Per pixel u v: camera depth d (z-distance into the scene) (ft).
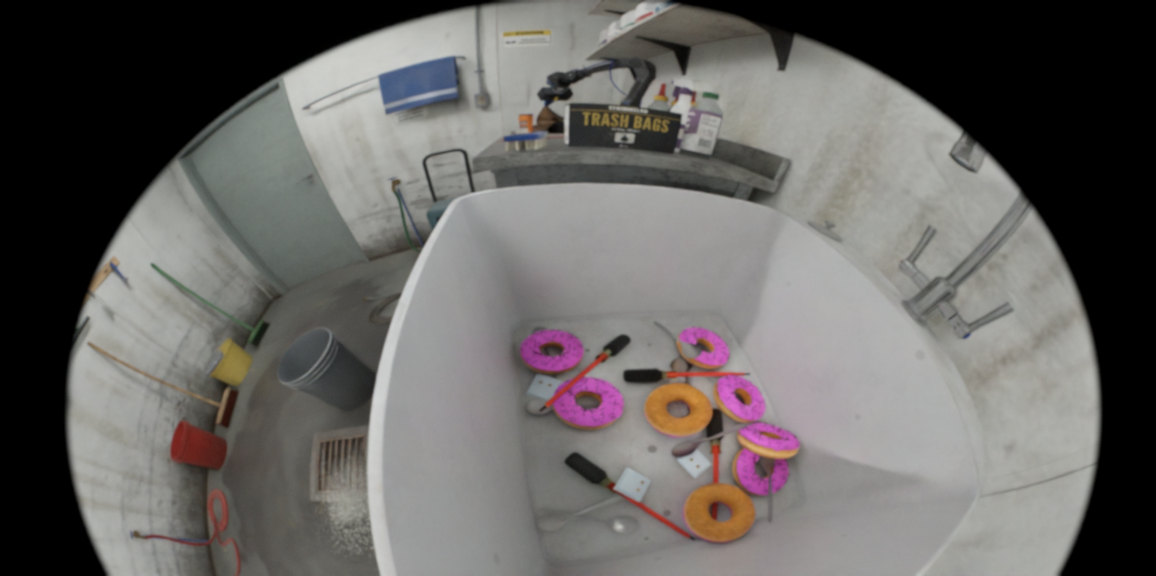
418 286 0.497
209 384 2.758
